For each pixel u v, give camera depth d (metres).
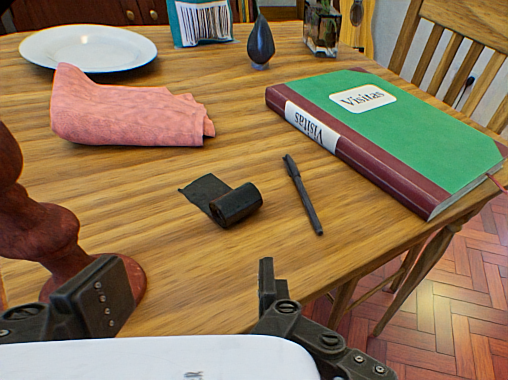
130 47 0.479
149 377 0.061
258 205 0.297
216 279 0.255
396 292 1.201
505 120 0.597
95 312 0.109
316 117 0.392
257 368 0.068
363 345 1.045
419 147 0.381
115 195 0.297
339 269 0.280
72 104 0.312
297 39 0.641
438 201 0.319
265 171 0.353
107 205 0.288
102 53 0.462
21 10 0.999
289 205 0.323
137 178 0.316
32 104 0.367
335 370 0.095
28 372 0.060
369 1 1.800
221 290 0.249
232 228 0.292
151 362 0.065
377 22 1.979
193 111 0.374
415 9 0.650
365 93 0.458
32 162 0.308
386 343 1.063
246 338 0.079
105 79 0.428
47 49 0.432
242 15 1.528
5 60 0.421
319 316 1.089
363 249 0.299
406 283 0.779
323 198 0.337
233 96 0.453
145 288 0.239
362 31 1.885
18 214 0.156
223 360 0.069
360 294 1.171
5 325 0.084
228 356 0.071
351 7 1.775
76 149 0.330
